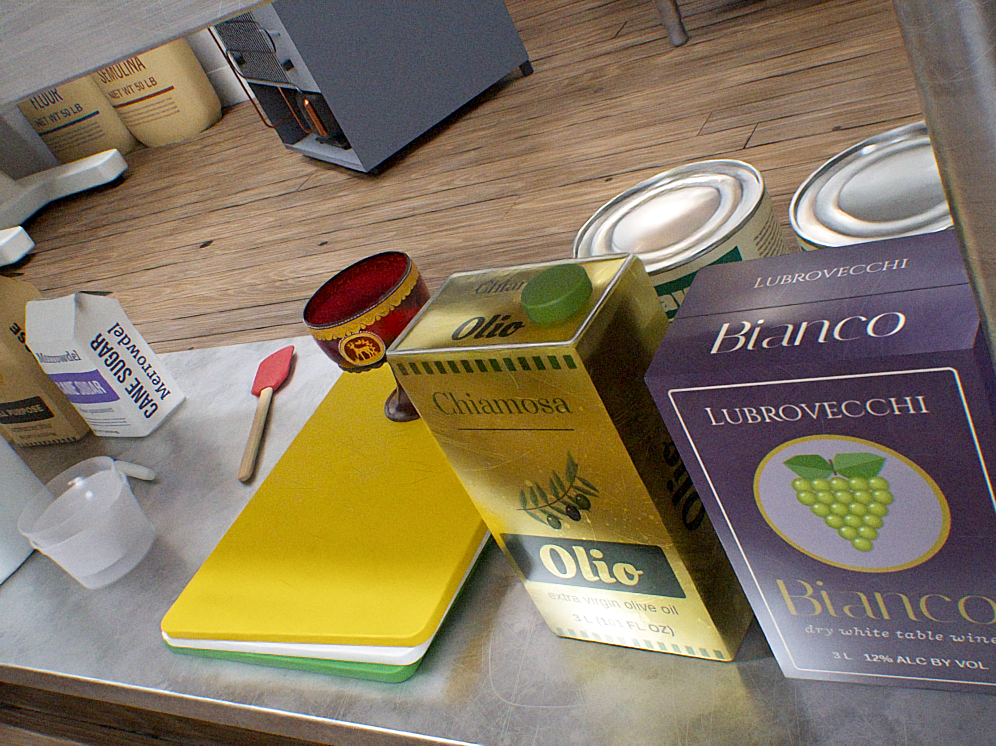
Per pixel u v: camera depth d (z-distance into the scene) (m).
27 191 3.735
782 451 0.587
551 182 2.047
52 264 3.223
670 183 0.932
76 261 3.129
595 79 2.375
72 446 1.546
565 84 2.436
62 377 1.455
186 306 2.418
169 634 1.009
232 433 1.352
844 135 1.683
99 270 2.951
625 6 2.682
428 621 0.855
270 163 3.016
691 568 0.700
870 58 1.851
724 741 0.697
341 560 0.969
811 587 0.647
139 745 1.298
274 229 2.559
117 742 1.321
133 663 1.061
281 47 2.403
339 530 1.007
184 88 3.600
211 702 0.963
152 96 3.652
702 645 0.742
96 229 3.313
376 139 2.457
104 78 3.715
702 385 0.581
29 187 3.748
